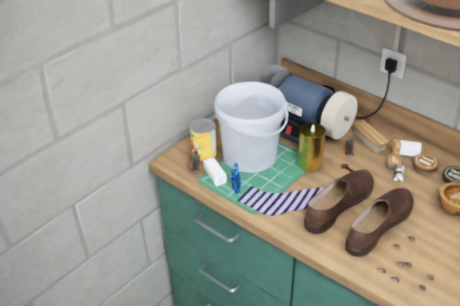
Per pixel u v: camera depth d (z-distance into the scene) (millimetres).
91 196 1614
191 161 1677
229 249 1708
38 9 1231
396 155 1719
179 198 1746
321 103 1756
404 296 1362
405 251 1480
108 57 1468
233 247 1688
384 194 1604
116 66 1504
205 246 1788
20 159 1352
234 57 1918
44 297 1599
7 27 1182
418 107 1847
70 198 1546
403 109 1864
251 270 1689
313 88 1771
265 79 1823
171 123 1787
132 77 1570
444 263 1448
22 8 1194
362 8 1439
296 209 1591
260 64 2061
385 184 1689
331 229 1538
